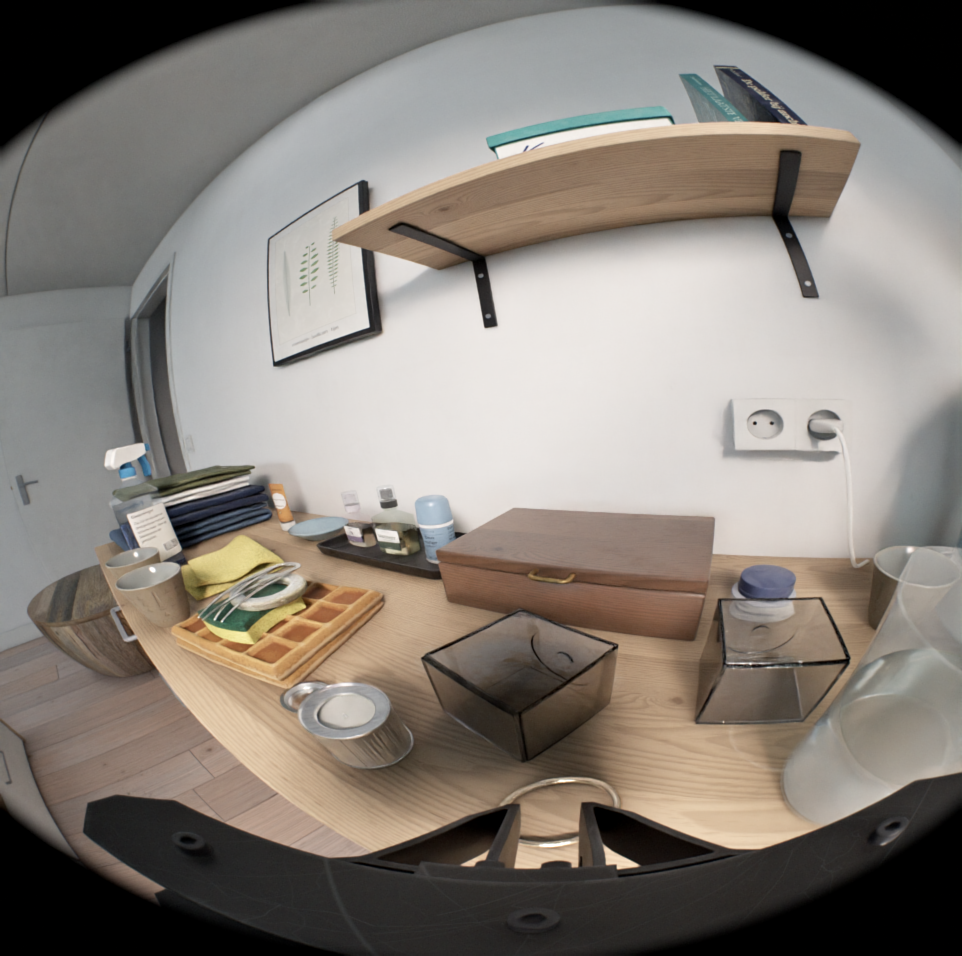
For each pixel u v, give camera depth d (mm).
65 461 1285
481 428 558
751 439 345
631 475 469
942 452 241
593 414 469
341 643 306
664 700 199
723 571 371
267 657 253
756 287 311
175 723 745
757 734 140
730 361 362
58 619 725
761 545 404
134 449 467
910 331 223
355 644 311
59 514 1250
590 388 459
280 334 695
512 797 128
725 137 124
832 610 244
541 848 86
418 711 218
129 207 703
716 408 389
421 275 519
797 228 246
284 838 357
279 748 167
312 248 579
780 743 124
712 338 363
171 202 819
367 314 562
